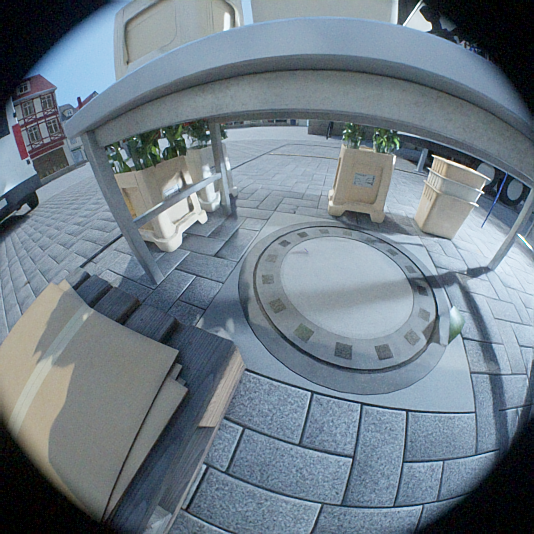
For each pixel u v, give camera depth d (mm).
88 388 181
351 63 102
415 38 58
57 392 161
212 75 143
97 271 626
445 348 358
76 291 354
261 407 311
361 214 907
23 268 674
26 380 152
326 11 114
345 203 842
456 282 518
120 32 154
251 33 95
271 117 551
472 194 543
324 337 420
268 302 506
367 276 568
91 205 1344
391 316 449
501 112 61
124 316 320
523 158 78
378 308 472
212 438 254
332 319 457
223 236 770
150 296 529
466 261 603
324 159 2089
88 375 196
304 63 117
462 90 72
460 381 282
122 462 120
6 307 440
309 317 467
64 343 228
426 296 487
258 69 137
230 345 271
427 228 751
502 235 802
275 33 92
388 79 112
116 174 539
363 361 367
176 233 707
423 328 408
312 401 316
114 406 171
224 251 689
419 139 1821
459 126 108
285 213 920
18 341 203
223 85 165
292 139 4420
